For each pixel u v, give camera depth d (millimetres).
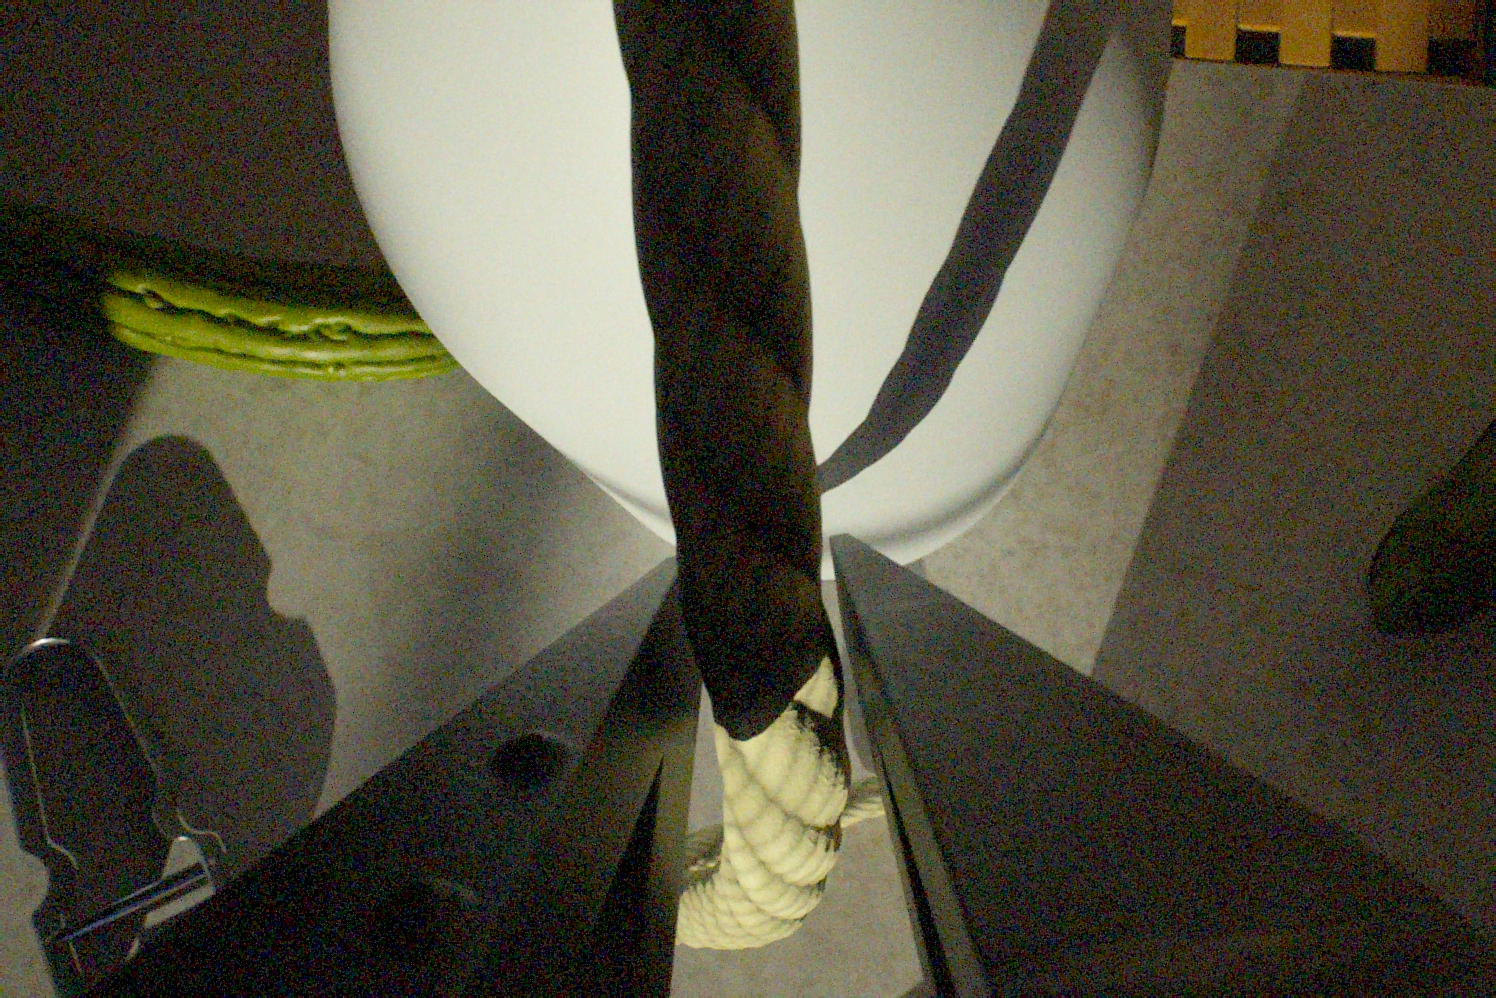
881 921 380
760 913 136
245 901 67
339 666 407
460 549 409
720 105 78
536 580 405
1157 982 52
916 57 175
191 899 399
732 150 79
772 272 83
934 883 69
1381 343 393
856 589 96
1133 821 63
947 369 217
